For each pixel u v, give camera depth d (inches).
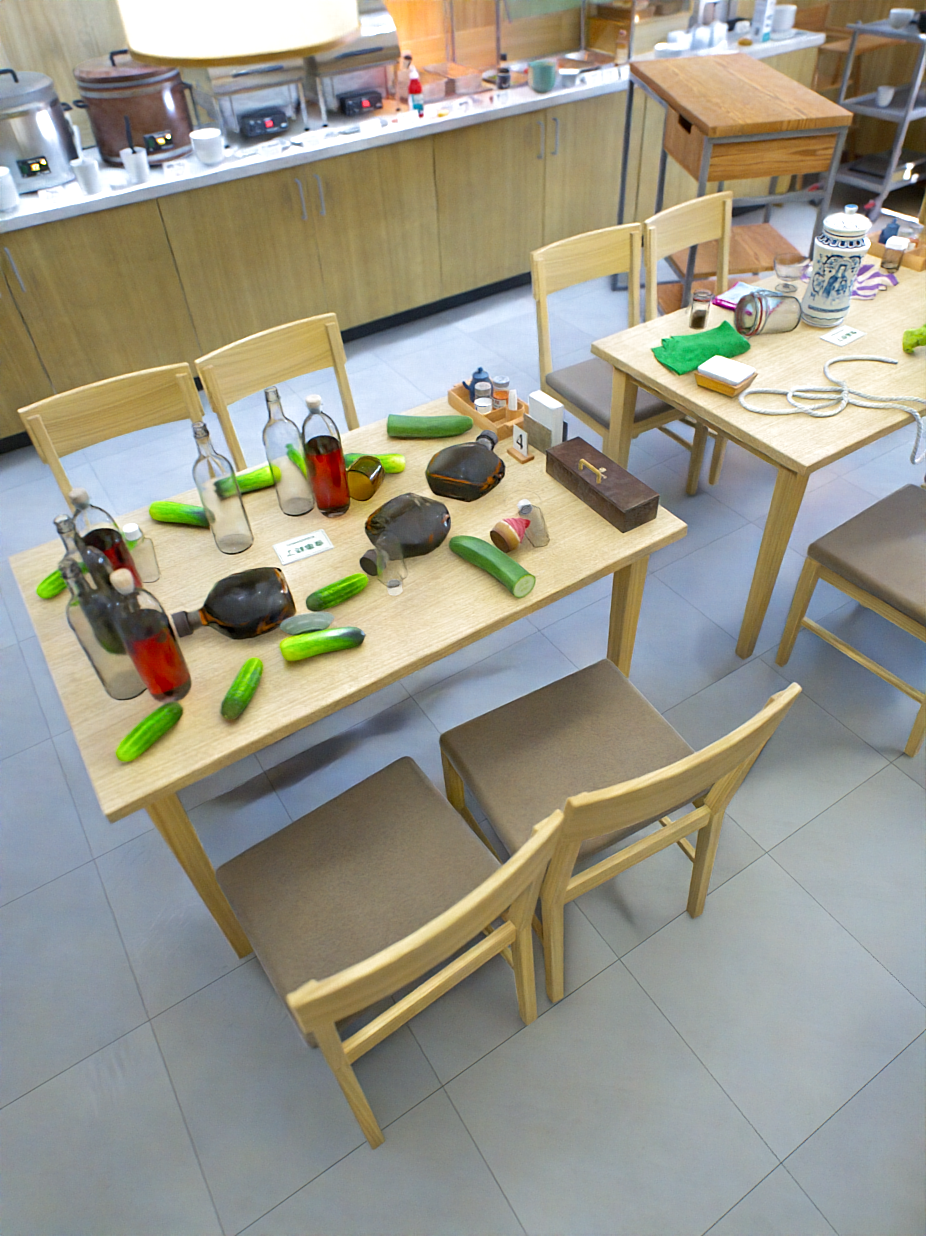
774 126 109.47
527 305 161.69
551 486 70.50
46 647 59.41
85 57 127.64
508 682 92.28
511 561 60.75
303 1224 57.54
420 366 145.95
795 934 70.45
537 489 70.29
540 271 100.62
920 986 66.93
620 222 154.95
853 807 78.93
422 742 86.89
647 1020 66.07
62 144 117.08
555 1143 60.30
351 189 134.49
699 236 112.56
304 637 56.47
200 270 128.88
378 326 155.40
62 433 80.97
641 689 90.64
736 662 92.79
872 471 117.31
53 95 114.91
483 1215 57.42
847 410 76.84
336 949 53.77
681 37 160.55
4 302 116.79
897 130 194.80
